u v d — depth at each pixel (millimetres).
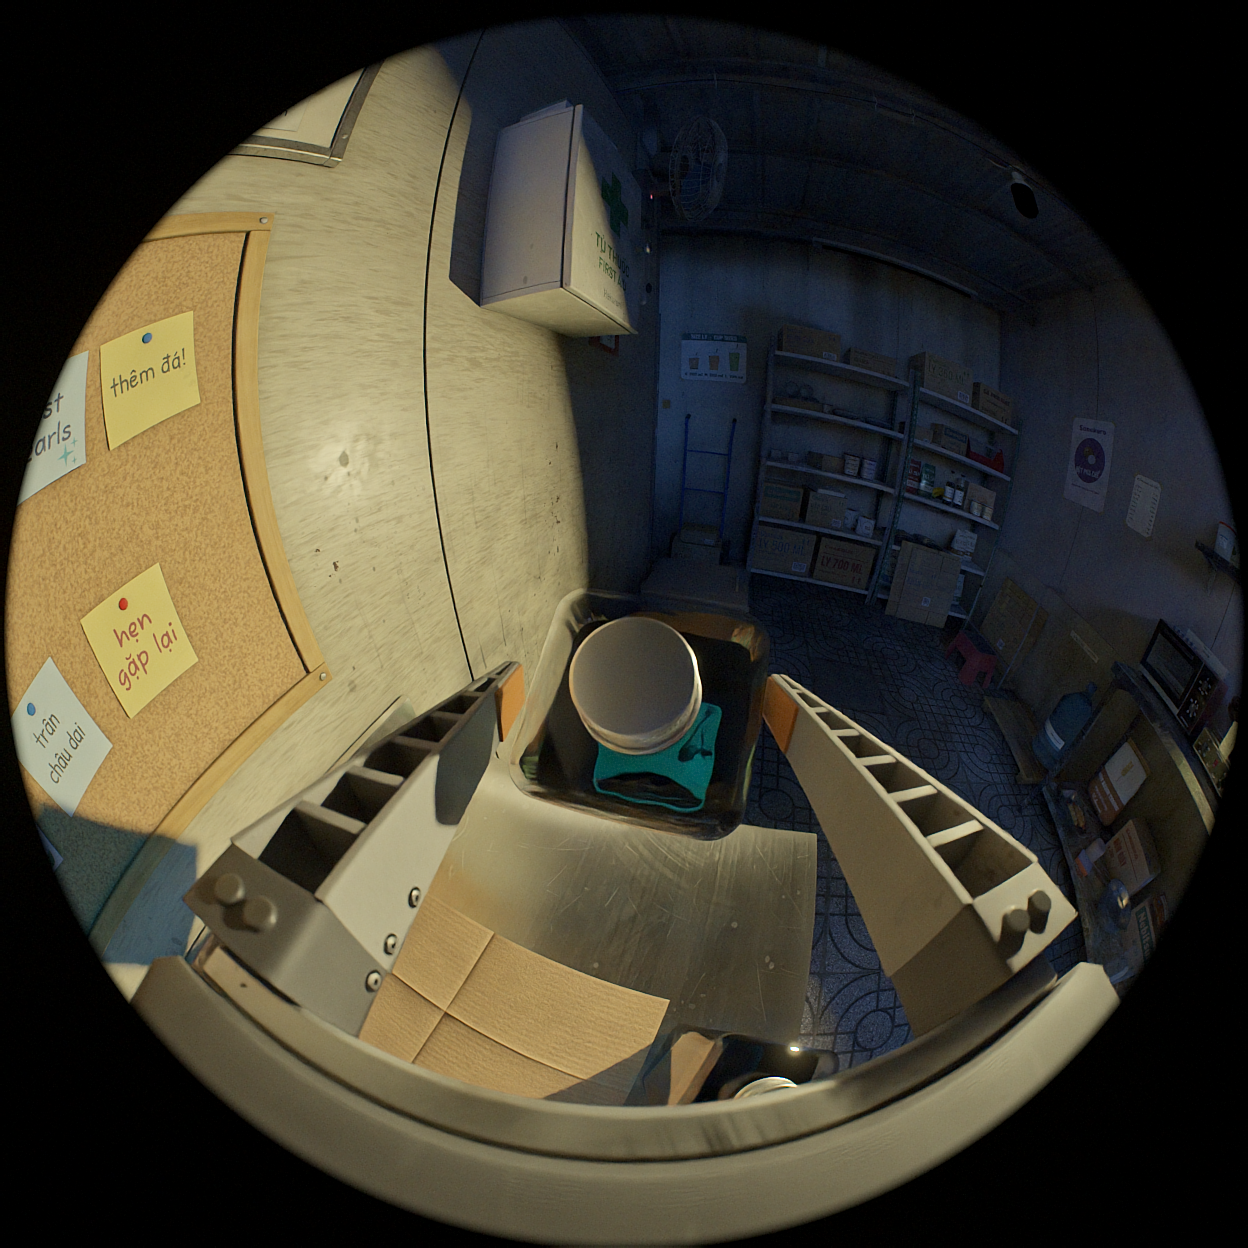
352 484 269
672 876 274
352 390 229
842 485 2456
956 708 1476
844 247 1138
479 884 256
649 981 192
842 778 55
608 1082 115
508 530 554
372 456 281
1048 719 969
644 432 1172
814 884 252
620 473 1018
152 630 97
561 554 758
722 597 1190
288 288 113
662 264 1902
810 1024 487
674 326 2194
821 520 2314
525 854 287
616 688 73
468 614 498
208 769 139
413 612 391
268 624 202
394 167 98
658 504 3031
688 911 245
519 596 628
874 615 2337
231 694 169
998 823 854
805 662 1860
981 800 976
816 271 1588
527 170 196
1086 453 720
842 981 576
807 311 1816
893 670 1786
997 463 1569
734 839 303
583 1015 164
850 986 555
